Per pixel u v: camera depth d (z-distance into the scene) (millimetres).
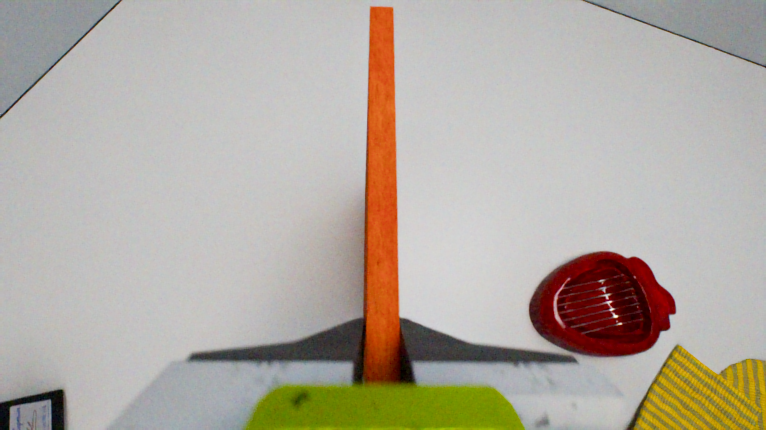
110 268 321
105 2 413
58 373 291
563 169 378
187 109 381
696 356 319
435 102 399
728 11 411
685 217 366
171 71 397
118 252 326
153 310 311
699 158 391
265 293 320
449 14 445
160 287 318
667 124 404
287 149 370
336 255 335
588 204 365
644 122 404
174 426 61
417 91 403
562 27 447
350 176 363
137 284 318
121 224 335
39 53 375
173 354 300
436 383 73
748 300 339
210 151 365
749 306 337
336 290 324
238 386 72
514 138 388
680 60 438
